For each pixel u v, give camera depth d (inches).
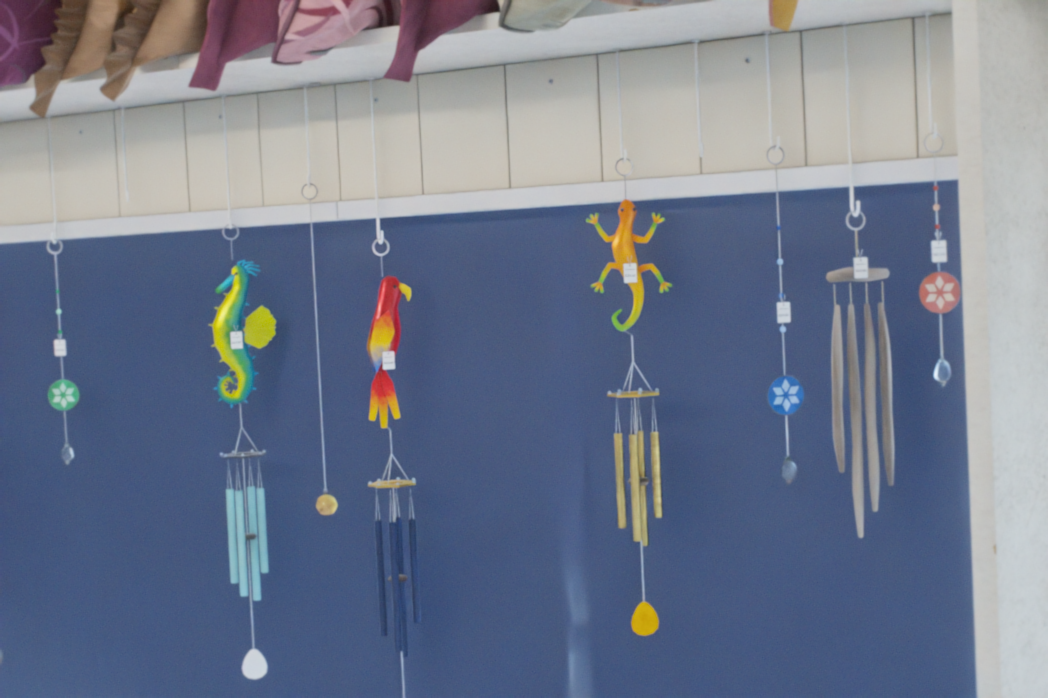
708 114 91.13
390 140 101.21
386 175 101.50
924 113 85.40
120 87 91.53
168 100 108.07
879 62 86.37
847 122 86.48
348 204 102.49
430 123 99.76
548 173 96.11
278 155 105.34
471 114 98.35
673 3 78.01
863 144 87.04
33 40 96.45
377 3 85.10
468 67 98.02
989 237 72.83
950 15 84.46
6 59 95.81
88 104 108.18
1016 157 76.19
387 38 85.79
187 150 108.87
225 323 105.89
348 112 102.57
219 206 107.86
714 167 91.14
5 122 116.64
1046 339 79.59
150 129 110.27
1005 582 73.89
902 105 85.93
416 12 81.64
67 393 113.79
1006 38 75.25
